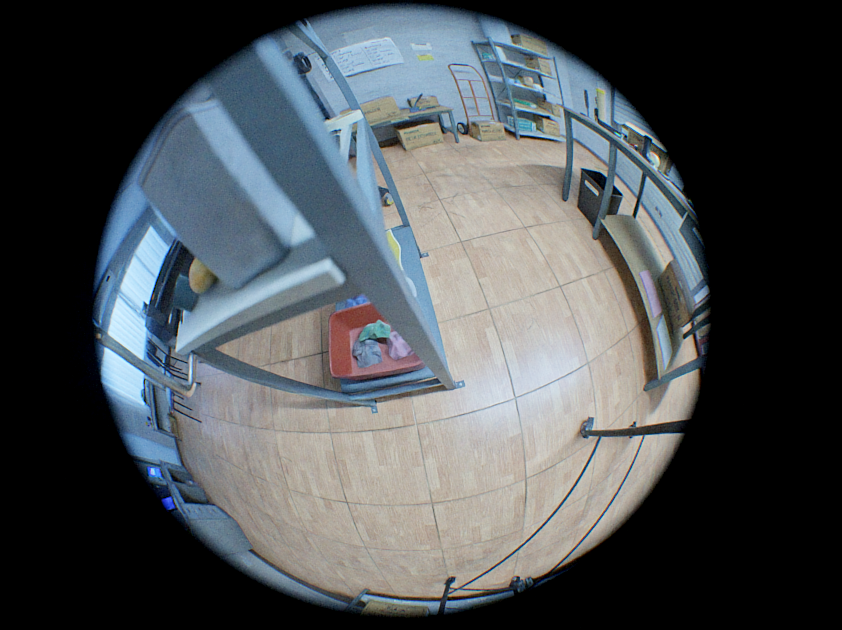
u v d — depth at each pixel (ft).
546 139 4.990
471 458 2.245
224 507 1.894
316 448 2.790
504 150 4.801
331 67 0.693
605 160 3.451
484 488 1.959
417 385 2.123
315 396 1.725
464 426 2.476
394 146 6.273
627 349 1.911
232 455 2.977
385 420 2.776
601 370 2.061
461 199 4.131
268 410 3.284
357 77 3.258
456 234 3.758
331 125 0.981
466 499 1.940
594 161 3.942
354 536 1.818
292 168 0.221
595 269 2.692
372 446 2.646
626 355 1.885
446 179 4.568
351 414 2.926
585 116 0.828
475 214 3.858
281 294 0.435
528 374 2.506
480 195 4.063
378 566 1.211
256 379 1.113
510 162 4.442
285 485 2.513
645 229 2.226
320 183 0.259
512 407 2.393
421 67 2.992
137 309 3.354
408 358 2.245
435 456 2.387
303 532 1.838
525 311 2.868
